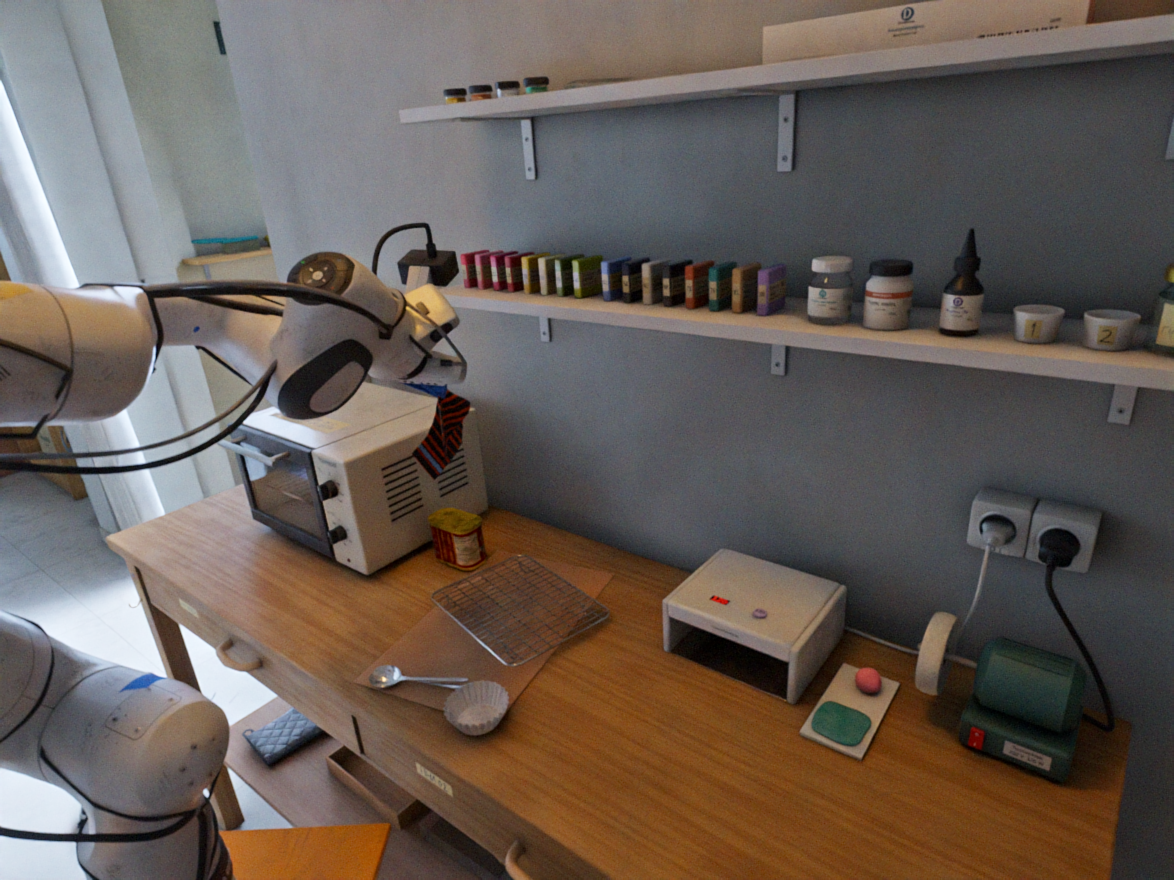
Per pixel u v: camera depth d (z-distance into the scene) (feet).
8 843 5.792
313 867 2.969
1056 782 2.621
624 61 3.344
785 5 2.844
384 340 2.682
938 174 2.716
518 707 3.142
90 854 2.174
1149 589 2.750
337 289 2.403
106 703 2.067
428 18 3.971
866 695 3.057
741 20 2.965
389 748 3.278
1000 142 2.564
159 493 9.813
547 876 2.770
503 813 2.705
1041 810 2.523
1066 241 2.543
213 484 10.434
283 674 3.796
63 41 8.101
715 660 3.333
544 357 4.298
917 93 2.670
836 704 3.001
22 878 5.494
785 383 3.392
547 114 3.615
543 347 4.275
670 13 3.136
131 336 1.937
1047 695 2.567
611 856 2.459
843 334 2.592
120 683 2.139
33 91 7.979
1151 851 3.078
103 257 8.790
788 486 3.569
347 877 2.918
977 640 3.238
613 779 2.756
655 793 2.686
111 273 8.887
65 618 8.707
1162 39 1.817
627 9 3.250
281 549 4.558
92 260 8.707
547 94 2.994
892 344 2.477
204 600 4.071
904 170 2.782
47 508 11.654
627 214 3.611
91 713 2.050
